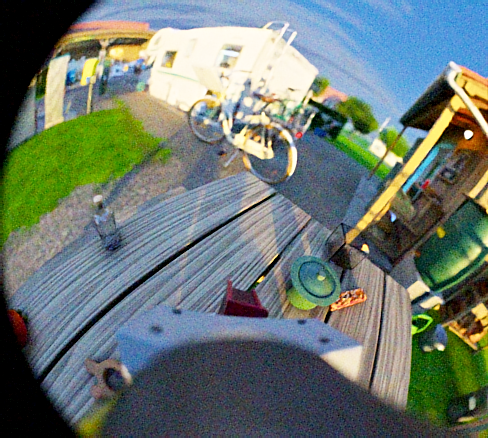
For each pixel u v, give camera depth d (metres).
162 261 0.231
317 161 3.774
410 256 1.732
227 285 0.167
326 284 0.284
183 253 0.264
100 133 1.067
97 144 0.961
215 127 2.663
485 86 0.637
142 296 0.175
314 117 8.045
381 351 0.300
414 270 1.503
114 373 0.075
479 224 0.945
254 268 0.320
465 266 1.054
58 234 0.363
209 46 1.845
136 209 0.526
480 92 0.662
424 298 1.390
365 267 0.493
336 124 7.475
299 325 0.109
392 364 0.282
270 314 0.270
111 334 0.108
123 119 1.511
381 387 0.231
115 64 2.894
